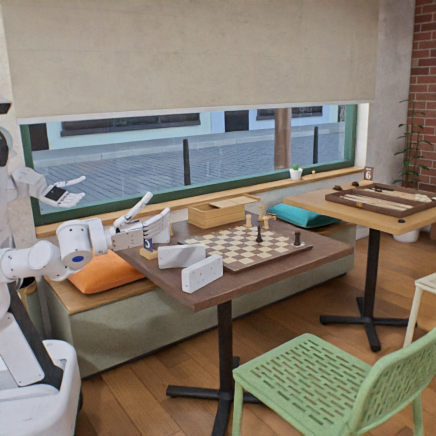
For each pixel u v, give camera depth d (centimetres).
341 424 109.7
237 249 150.0
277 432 164.4
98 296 191.6
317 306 261.5
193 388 184.7
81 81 204.2
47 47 191.9
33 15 185.4
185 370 204.1
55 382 140.0
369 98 338.2
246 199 195.7
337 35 301.8
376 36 327.9
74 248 101.2
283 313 254.5
